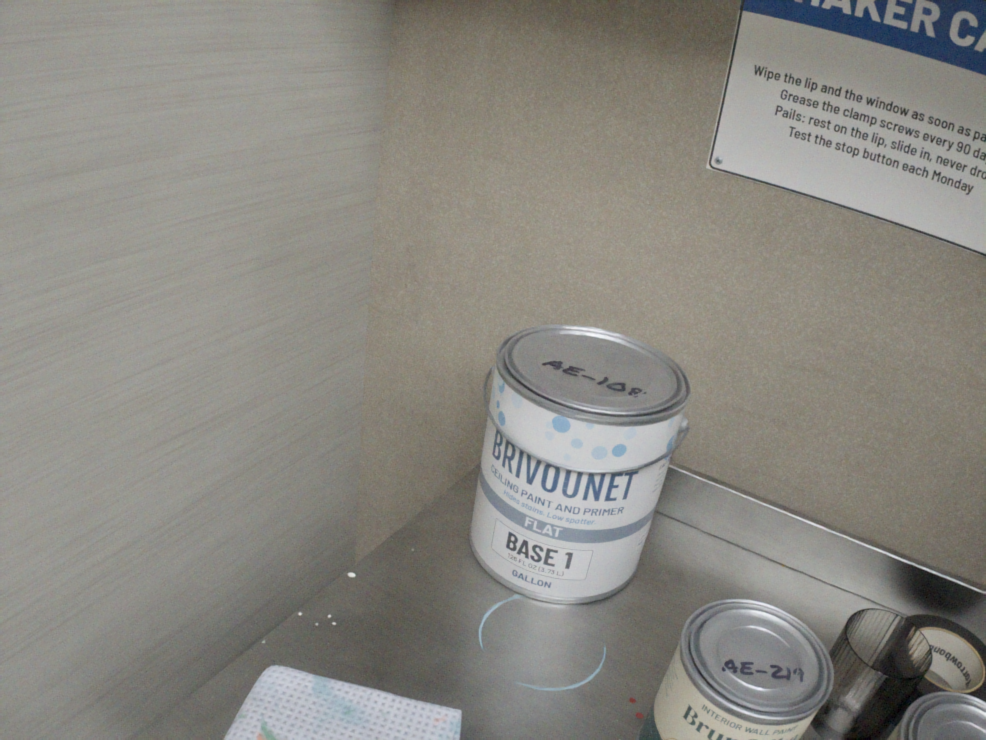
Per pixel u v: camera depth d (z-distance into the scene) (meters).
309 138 0.731
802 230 0.632
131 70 0.524
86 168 0.523
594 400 0.583
